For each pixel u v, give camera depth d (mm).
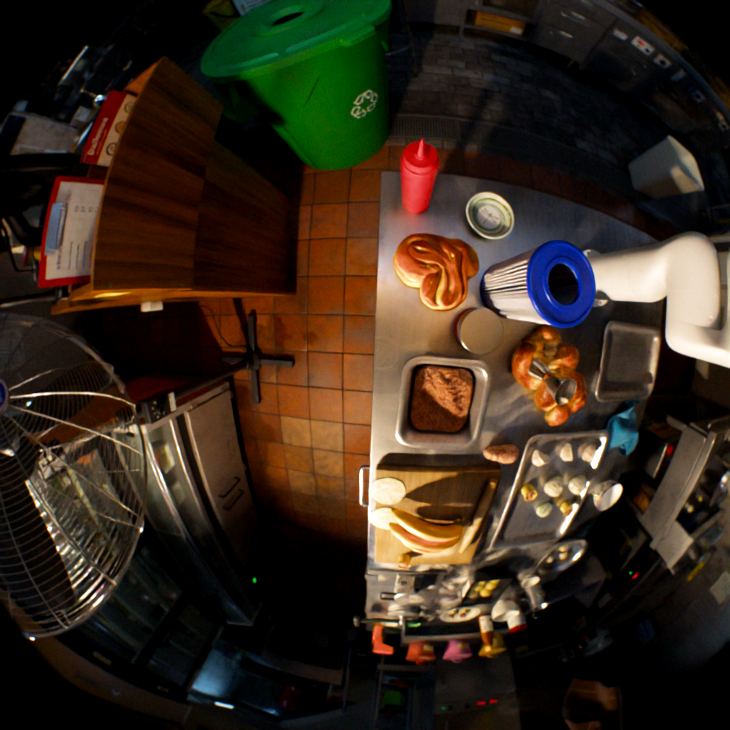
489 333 404
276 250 1130
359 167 1119
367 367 1363
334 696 1406
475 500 522
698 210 718
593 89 675
